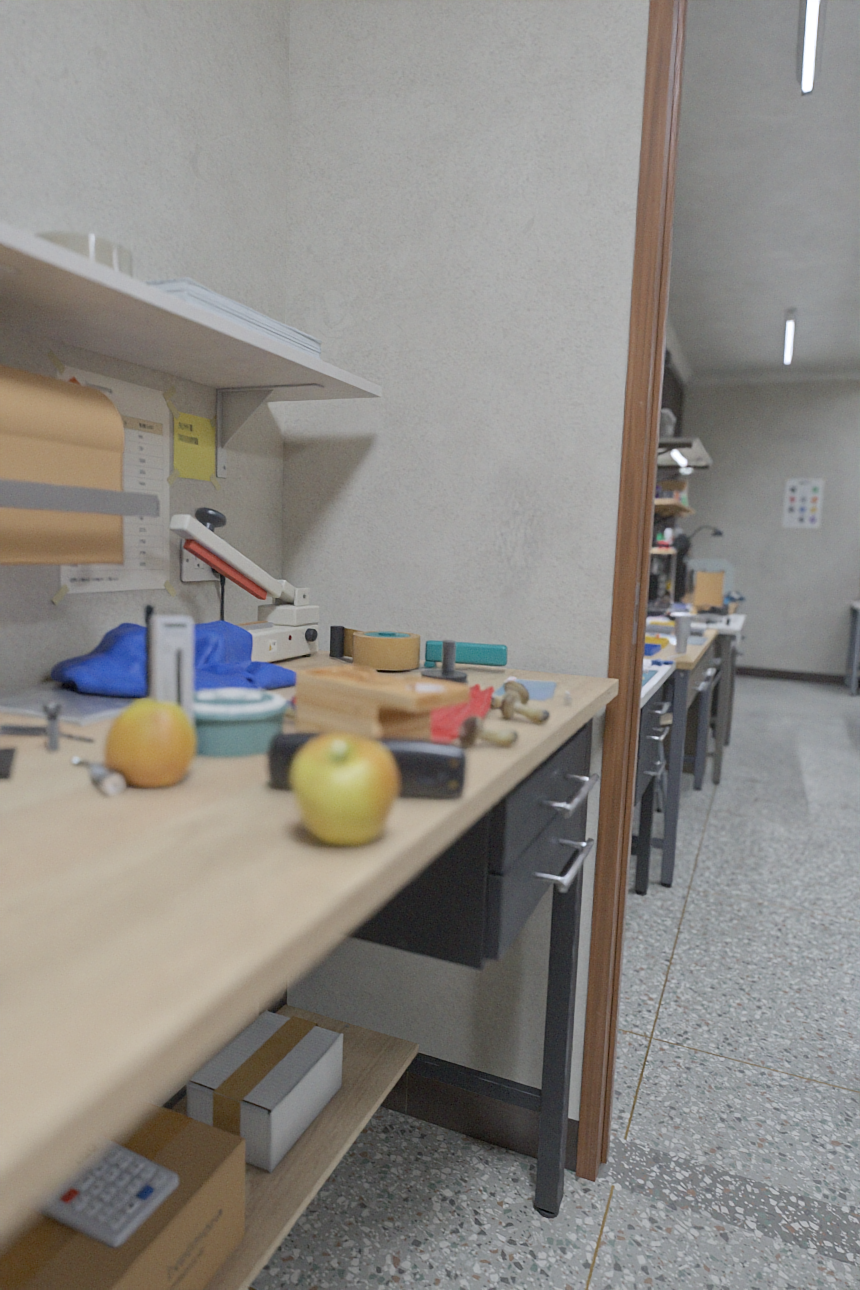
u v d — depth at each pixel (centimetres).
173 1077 32.7
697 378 722.9
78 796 60.6
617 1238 128.9
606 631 131.0
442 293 136.4
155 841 52.3
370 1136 149.3
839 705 609.2
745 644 732.9
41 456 81.6
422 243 137.0
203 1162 95.7
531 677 124.5
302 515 151.4
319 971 159.9
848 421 683.5
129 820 56.0
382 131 137.8
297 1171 112.2
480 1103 148.6
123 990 35.1
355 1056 137.9
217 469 133.7
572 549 131.9
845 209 367.7
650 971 211.9
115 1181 90.1
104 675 97.6
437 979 149.6
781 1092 165.6
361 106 138.9
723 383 718.2
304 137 143.7
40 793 61.0
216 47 125.7
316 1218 130.7
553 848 106.8
